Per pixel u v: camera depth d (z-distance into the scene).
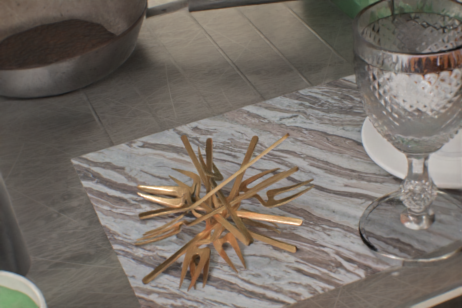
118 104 0.927
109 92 0.947
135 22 0.956
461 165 0.782
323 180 0.796
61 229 0.778
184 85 0.944
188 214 0.777
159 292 0.705
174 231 0.740
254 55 0.979
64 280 0.727
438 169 0.780
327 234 0.740
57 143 0.882
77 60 0.916
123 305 0.699
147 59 0.994
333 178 0.797
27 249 0.762
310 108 0.887
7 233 1.149
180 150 0.852
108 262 0.740
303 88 0.918
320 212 0.763
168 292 0.704
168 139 0.868
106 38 1.021
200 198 0.759
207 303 0.691
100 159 0.852
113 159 0.850
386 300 0.677
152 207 0.789
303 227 0.750
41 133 0.899
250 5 0.988
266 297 0.690
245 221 0.757
